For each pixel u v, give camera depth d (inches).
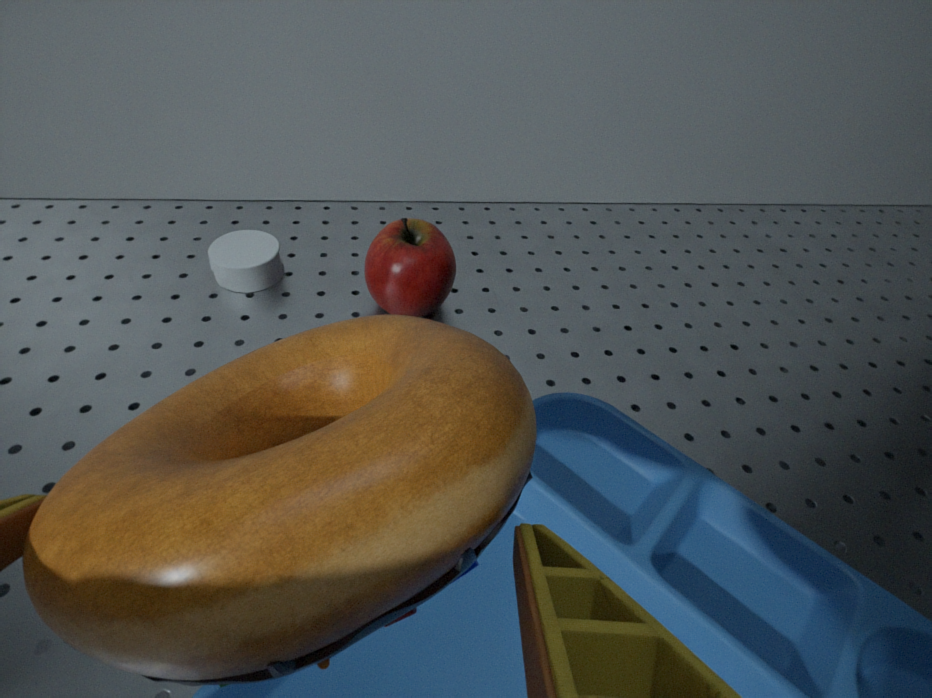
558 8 15.30
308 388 5.13
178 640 2.74
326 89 15.94
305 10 14.40
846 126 19.62
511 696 8.10
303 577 2.82
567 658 2.38
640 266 17.44
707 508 10.60
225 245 14.62
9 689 7.66
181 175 17.16
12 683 7.72
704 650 8.49
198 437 4.20
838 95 18.66
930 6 16.89
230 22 14.33
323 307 14.45
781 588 9.76
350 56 15.39
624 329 14.98
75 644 2.97
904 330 16.21
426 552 3.14
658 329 15.12
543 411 11.64
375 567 2.98
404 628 8.66
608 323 15.11
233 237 14.93
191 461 3.52
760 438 12.49
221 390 4.75
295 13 14.41
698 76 17.39
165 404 4.48
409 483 3.07
